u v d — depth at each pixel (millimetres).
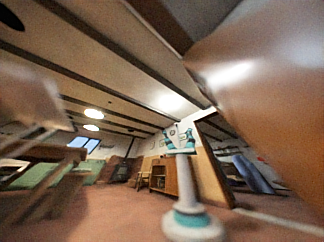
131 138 4684
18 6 919
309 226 708
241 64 176
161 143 2987
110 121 3054
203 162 1523
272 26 163
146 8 728
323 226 710
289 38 134
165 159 1859
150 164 2772
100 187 2169
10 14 938
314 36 110
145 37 1122
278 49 137
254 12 274
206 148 1686
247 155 3390
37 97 454
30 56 1245
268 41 162
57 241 529
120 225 690
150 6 719
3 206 1011
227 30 368
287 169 323
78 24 963
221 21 943
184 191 825
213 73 326
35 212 742
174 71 1502
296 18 133
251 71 153
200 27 984
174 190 1299
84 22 998
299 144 176
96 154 3337
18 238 548
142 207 1031
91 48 1230
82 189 1932
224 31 391
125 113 2628
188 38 890
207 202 1171
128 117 2720
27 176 1929
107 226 676
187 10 881
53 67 1368
